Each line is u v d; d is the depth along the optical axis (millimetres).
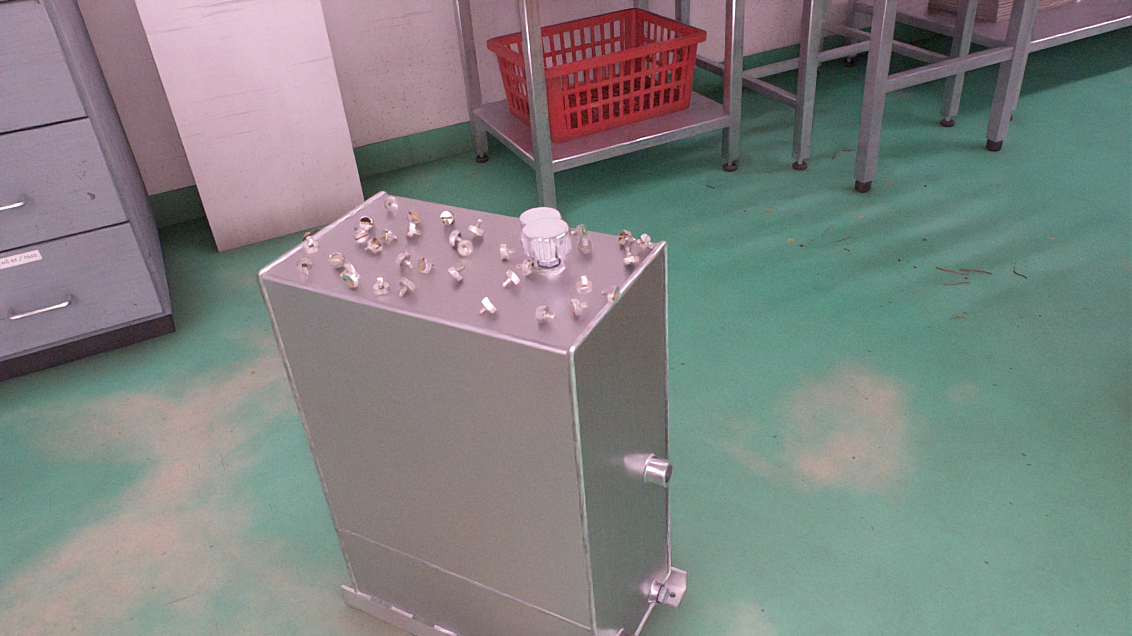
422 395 882
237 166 2074
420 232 952
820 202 2135
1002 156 2279
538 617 995
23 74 1470
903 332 1652
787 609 1147
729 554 1232
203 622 1201
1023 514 1254
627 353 873
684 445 1430
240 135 2043
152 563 1300
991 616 1116
